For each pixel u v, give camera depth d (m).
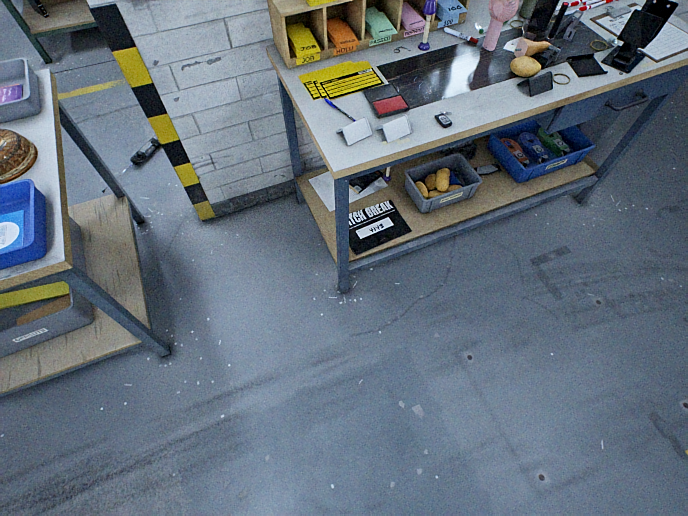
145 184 2.349
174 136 1.715
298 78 1.432
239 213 2.231
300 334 1.861
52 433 1.659
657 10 1.353
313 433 1.642
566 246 2.093
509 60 1.466
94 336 1.638
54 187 1.218
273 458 1.597
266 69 1.643
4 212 1.166
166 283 2.009
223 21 1.436
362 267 1.831
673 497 1.522
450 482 1.548
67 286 1.741
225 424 1.664
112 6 1.277
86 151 1.755
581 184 2.047
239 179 2.058
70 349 1.611
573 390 1.720
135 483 1.561
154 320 1.907
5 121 1.363
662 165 2.372
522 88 1.386
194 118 1.694
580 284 1.978
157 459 1.602
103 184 2.351
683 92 2.699
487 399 1.703
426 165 1.963
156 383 1.755
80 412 1.699
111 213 1.962
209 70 1.554
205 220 2.206
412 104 1.351
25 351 1.610
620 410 1.678
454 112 1.329
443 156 2.138
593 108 1.482
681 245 2.088
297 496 1.530
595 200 2.246
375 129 1.292
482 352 1.807
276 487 1.546
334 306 1.932
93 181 2.364
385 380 1.748
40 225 1.110
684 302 1.924
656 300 1.931
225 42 1.495
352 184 2.014
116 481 1.566
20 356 1.600
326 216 1.941
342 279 1.841
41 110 1.398
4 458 1.616
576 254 2.067
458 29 1.574
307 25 1.529
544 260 2.051
